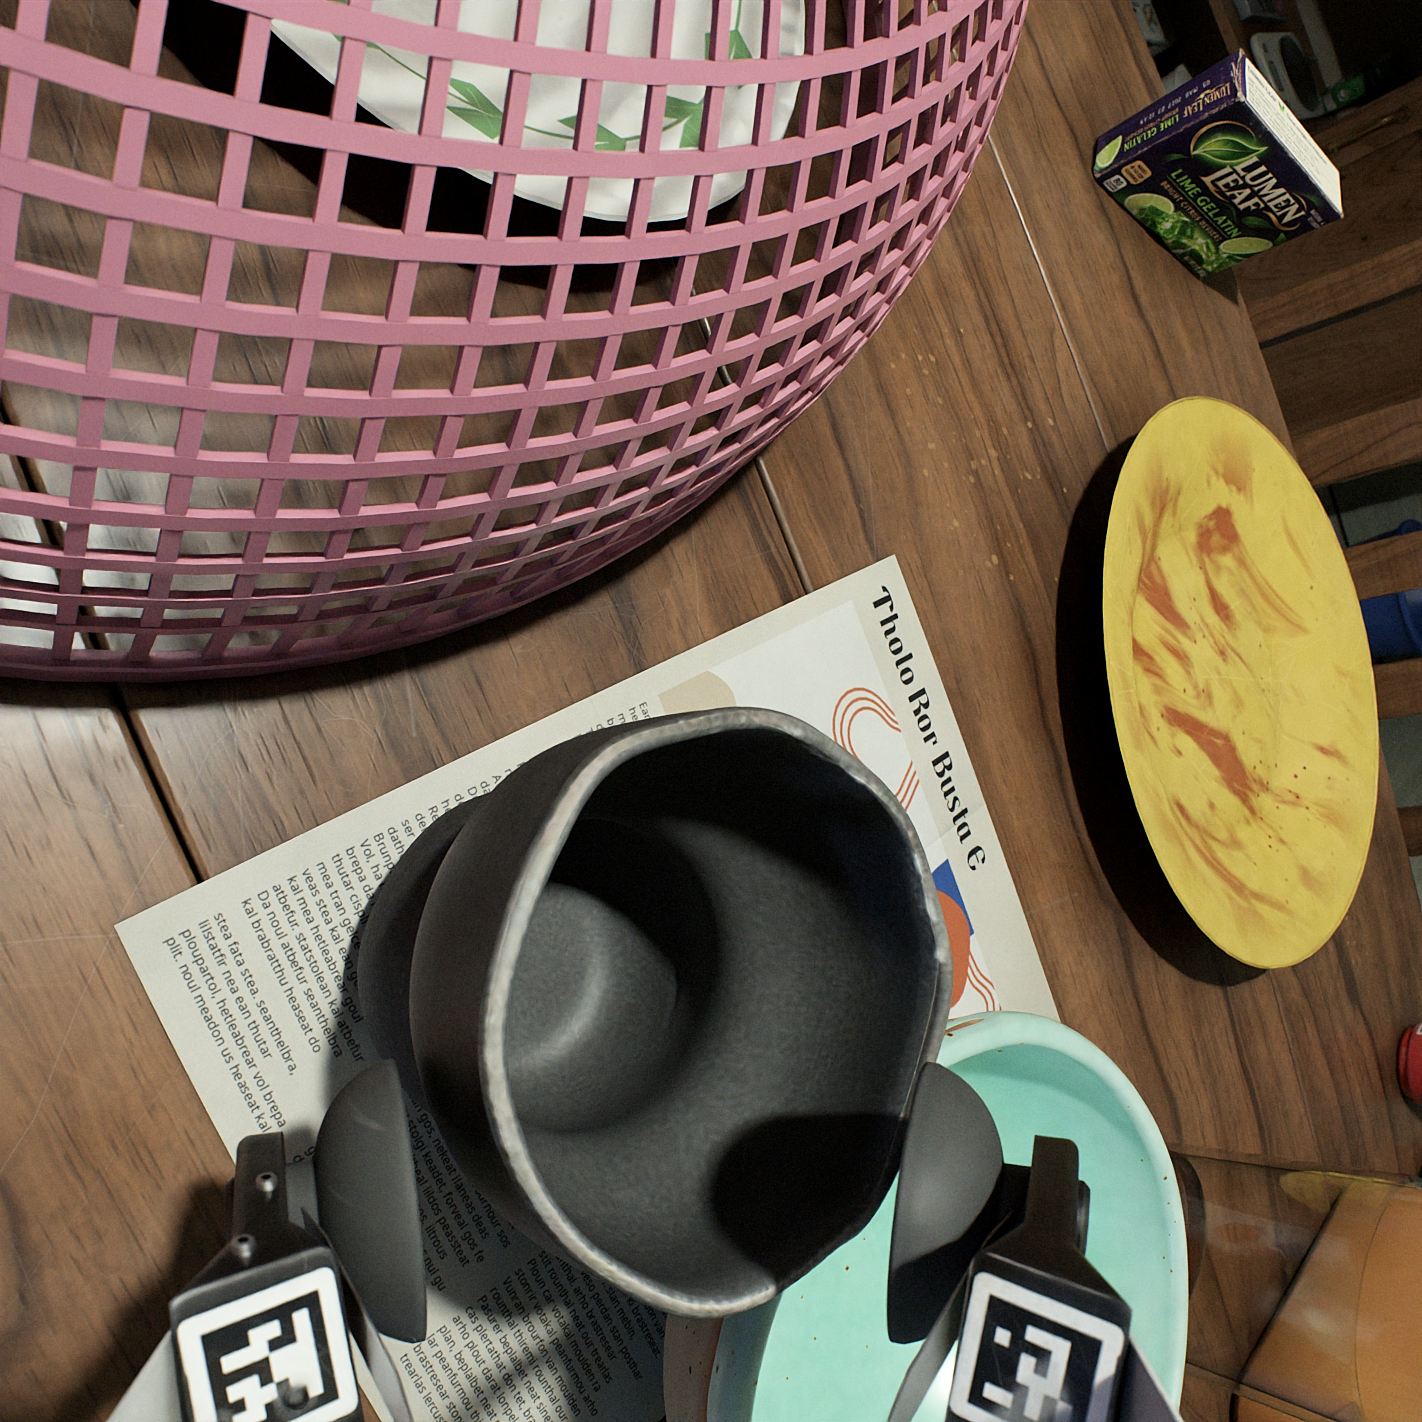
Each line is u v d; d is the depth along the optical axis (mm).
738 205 310
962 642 343
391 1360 107
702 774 196
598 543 225
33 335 195
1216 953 415
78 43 204
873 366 335
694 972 228
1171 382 448
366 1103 139
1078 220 422
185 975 199
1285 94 1562
